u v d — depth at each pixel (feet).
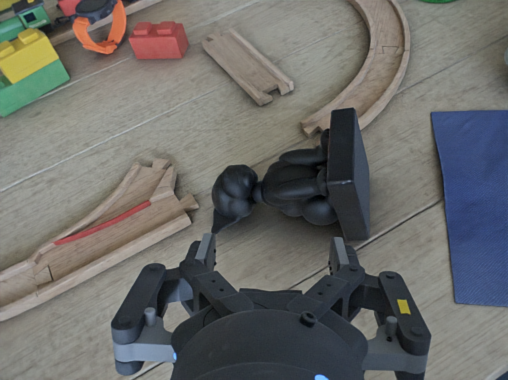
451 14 1.899
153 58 2.012
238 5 2.177
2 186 1.673
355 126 1.234
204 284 0.746
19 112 1.926
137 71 1.976
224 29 2.072
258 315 0.559
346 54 1.839
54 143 1.773
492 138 1.468
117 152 1.691
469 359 1.090
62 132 1.806
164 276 0.818
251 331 0.532
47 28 2.174
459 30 1.829
